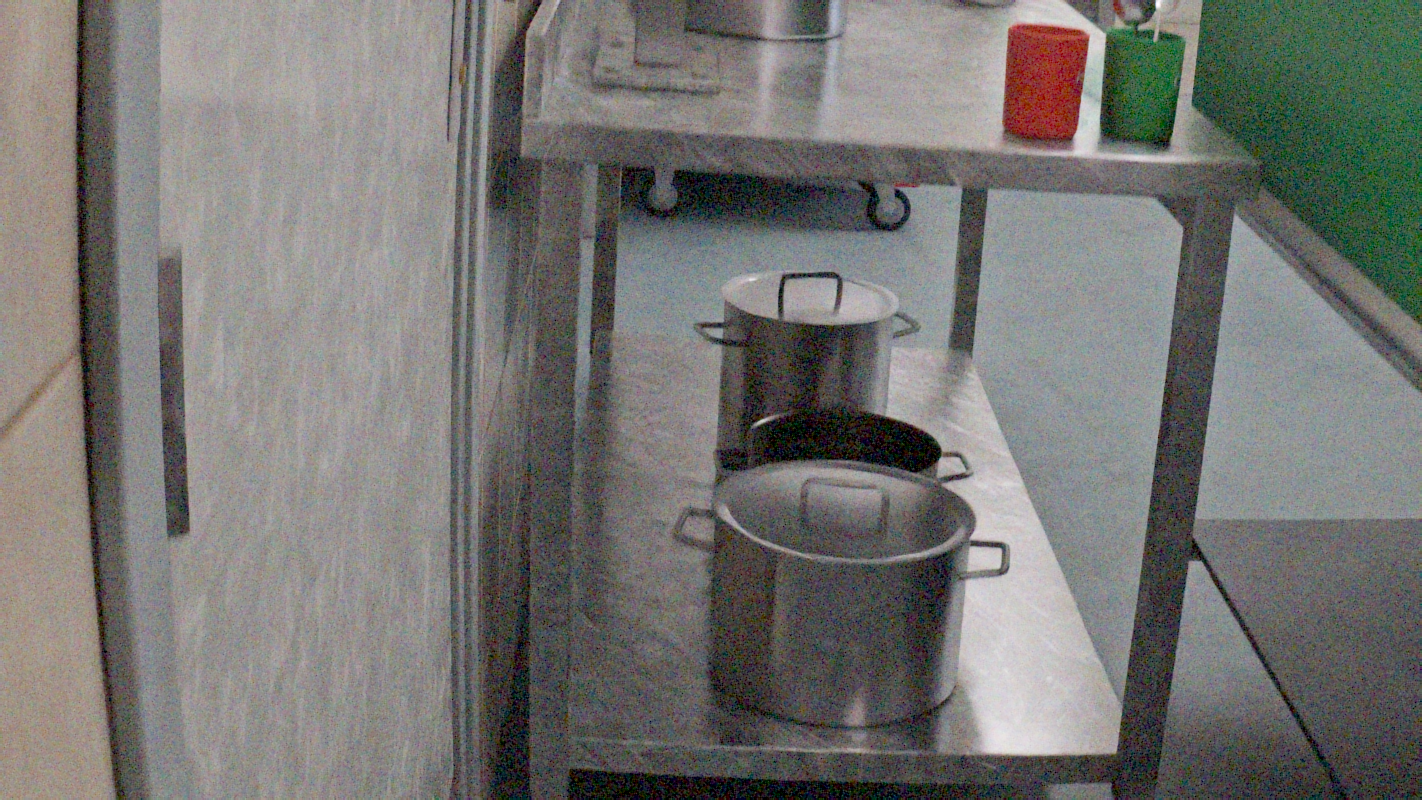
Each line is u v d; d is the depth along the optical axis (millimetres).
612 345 3209
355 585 1063
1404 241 1752
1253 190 1881
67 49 490
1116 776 1994
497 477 2031
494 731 2035
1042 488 3298
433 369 1441
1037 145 1867
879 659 2009
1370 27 1888
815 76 2115
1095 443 3541
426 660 1420
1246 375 4012
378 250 1131
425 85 1318
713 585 2096
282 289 835
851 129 1861
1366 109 1882
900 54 2306
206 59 671
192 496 664
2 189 440
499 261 1961
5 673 434
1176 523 1933
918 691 2046
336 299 984
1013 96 1901
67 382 497
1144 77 1914
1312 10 2073
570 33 2189
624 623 2203
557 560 1847
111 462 517
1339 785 1907
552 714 1870
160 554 558
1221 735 2456
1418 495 3385
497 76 1827
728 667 2056
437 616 1497
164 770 552
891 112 1960
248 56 743
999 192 5452
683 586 2325
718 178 5296
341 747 1003
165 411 591
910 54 2312
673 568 2373
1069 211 5305
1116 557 3028
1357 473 3480
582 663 2089
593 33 2247
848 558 1998
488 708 1954
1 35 434
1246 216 2313
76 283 506
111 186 507
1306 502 3322
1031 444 3508
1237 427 3688
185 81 641
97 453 516
